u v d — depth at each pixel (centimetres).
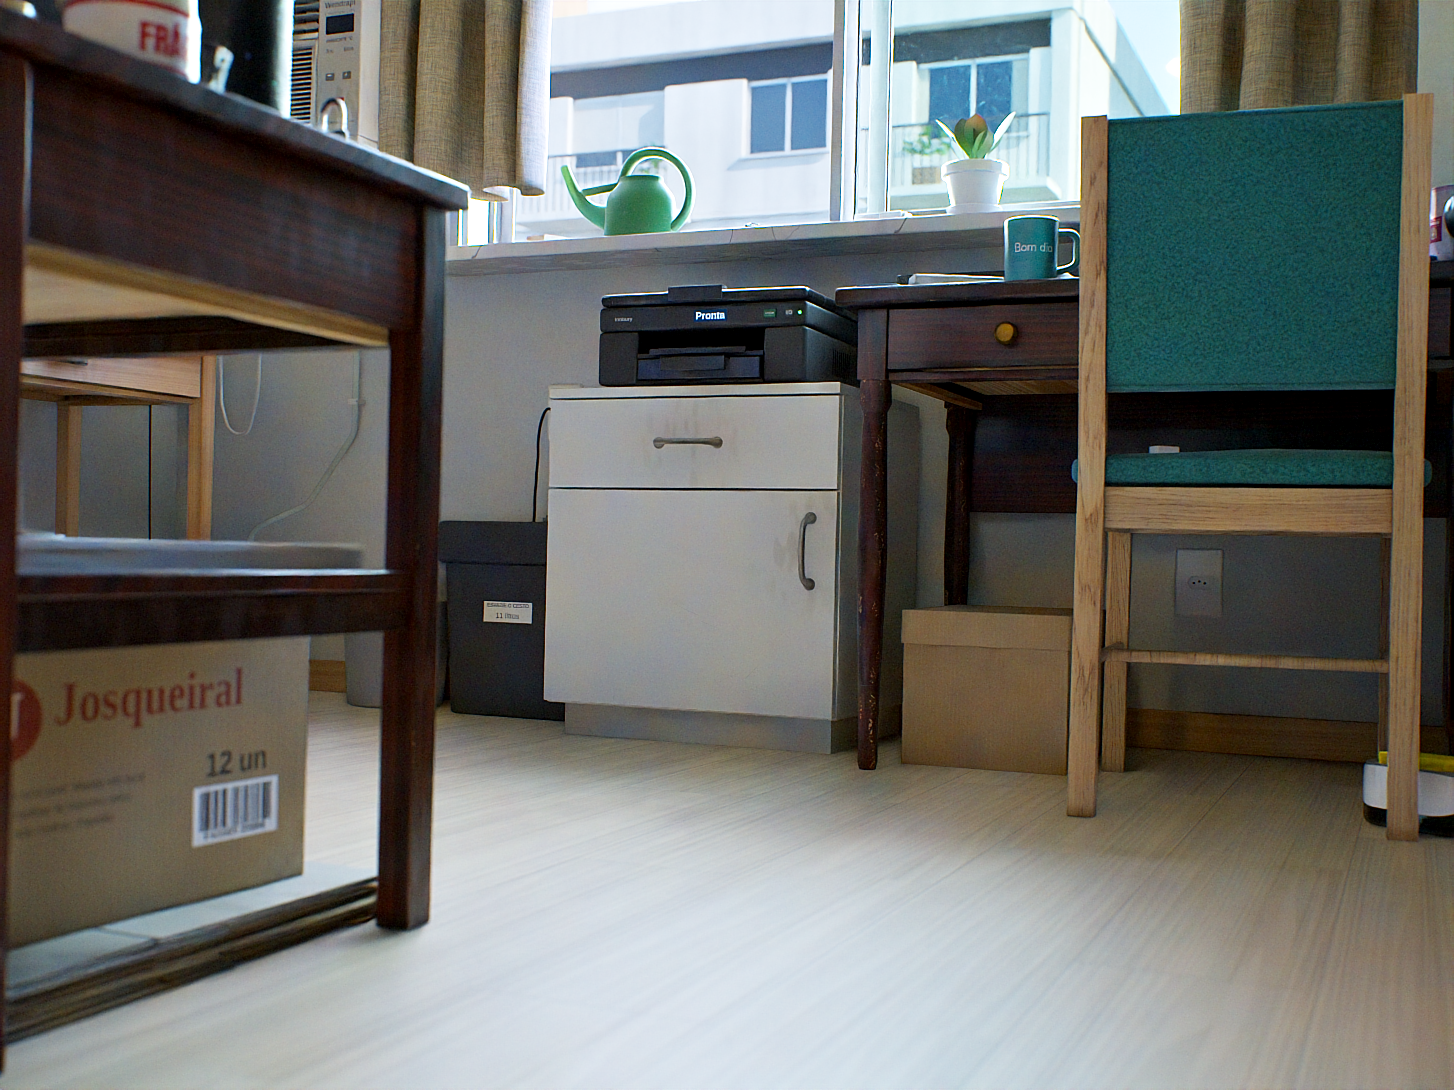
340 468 362.0
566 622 284.9
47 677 117.4
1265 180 203.0
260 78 141.9
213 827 133.0
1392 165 198.2
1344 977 131.9
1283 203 202.6
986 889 163.4
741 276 323.4
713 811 208.2
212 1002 117.3
